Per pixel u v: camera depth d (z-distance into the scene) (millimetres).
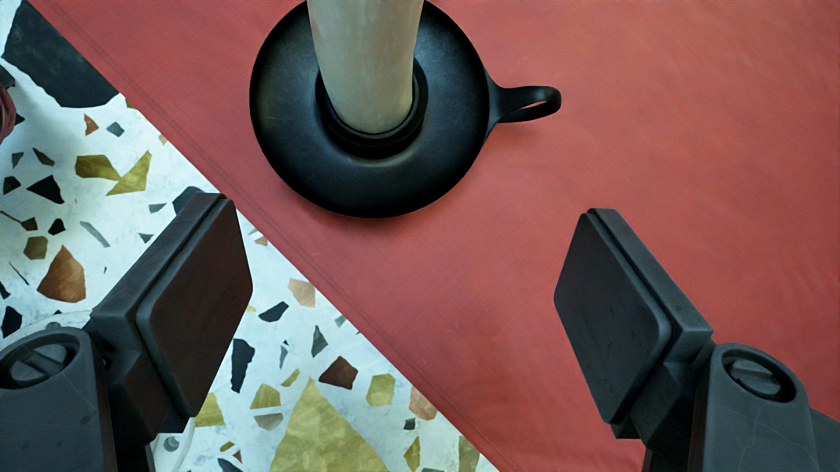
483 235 274
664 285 73
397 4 115
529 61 285
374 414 260
